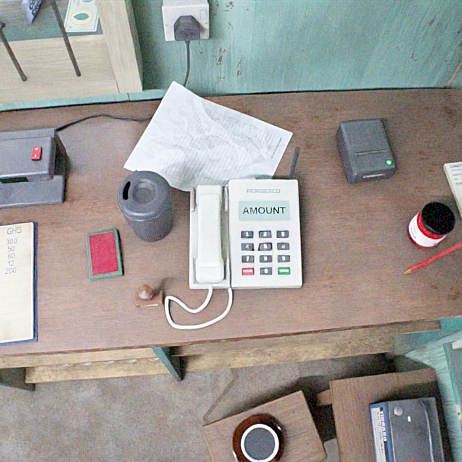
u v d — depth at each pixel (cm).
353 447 128.7
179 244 89.7
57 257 87.8
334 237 91.3
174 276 87.3
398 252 90.7
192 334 83.5
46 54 97.0
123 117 99.3
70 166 95.1
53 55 96.9
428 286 88.3
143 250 89.0
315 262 89.3
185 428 160.7
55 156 93.1
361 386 135.1
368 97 104.3
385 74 113.8
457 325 119.6
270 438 130.3
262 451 128.9
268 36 99.3
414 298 87.3
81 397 163.1
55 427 158.9
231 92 115.5
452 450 128.8
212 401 164.5
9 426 158.3
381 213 93.6
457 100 105.2
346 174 96.6
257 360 160.4
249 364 159.8
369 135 94.2
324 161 97.6
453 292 88.0
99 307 84.6
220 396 165.3
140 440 158.6
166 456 157.1
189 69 98.2
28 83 94.0
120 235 89.9
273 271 85.7
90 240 87.9
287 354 161.5
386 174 93.3
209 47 100.7
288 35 99.5
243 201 87.7
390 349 163.2
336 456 158.9
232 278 85.1
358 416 131.9
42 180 85.5
